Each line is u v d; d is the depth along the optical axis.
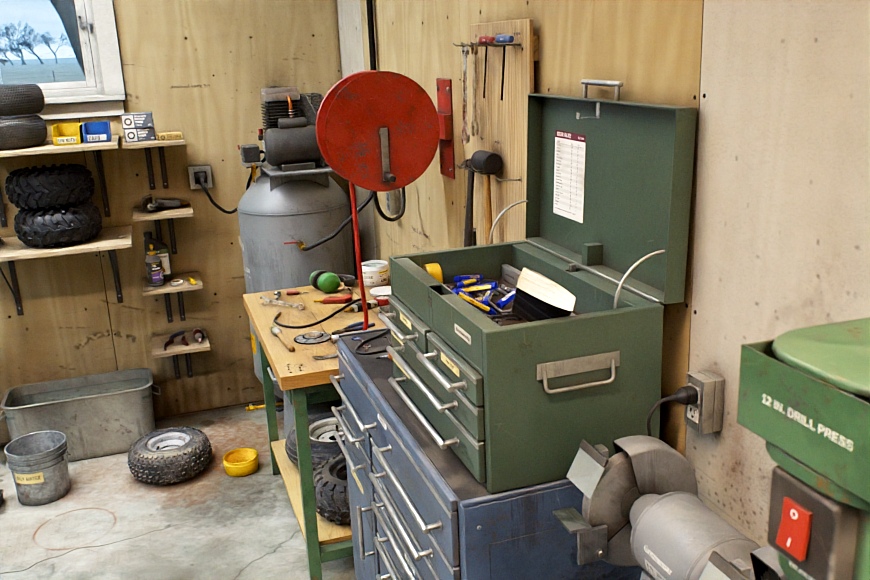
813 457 0.704
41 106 3.559
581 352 1.575
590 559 1.476
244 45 4.012
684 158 1.544
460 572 1.646
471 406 1.583
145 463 3.594
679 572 1.279
